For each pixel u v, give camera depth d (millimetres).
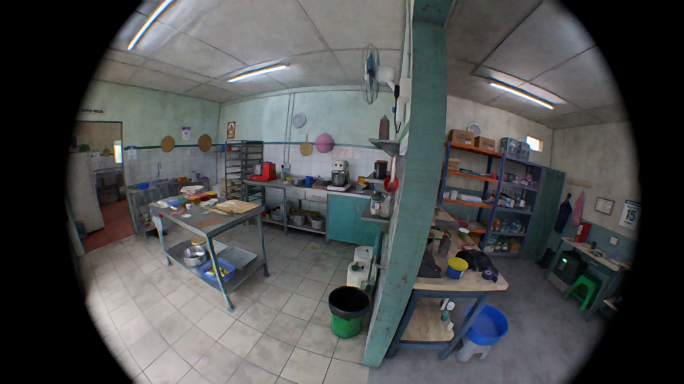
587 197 1307
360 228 2662
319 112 2966
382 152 2923
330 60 1877
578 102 949
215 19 771
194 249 1538
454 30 939
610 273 624
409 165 605
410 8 536
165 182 2278
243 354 845
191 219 1134
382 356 873
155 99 1699
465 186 2750
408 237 662
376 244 1040
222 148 3350
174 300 1039
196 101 2629
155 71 1150
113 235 1400
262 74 2175
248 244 2451
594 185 1177
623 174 691
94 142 1753
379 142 1253
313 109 2973
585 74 560
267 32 1154
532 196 2259
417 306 1319
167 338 666
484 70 1389
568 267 1287
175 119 2266
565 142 1748
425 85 526
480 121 2437
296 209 3474
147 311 766
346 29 1205
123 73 840
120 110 1138
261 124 3232
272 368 808
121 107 1139
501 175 2181
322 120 2990
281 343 1045
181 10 522
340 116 2916
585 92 739
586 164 1321
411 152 593
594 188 1177
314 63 1959
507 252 2459
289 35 1264
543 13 372
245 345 928
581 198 1409
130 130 1410
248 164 3443
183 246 1629
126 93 1140
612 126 770
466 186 2746
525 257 2314
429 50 484
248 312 1269
